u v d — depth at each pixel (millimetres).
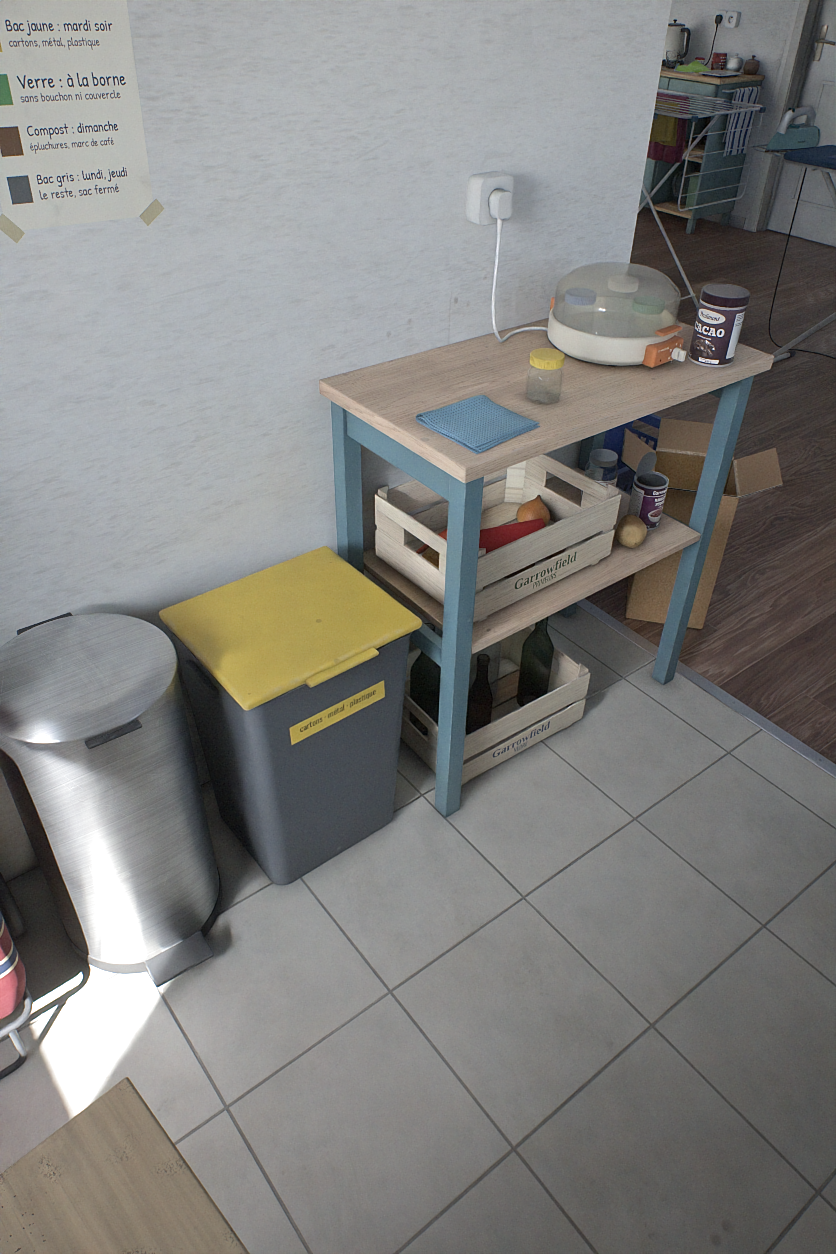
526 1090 1459
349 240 1502
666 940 1683
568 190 1748
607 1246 1288
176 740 1390
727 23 5386
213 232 1350
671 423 2396
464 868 1803
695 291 4781
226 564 1692
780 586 2614
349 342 1608
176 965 1563
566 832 1881
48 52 1104
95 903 1472
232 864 1798
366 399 1535
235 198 1344
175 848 1479
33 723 1237
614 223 1873
